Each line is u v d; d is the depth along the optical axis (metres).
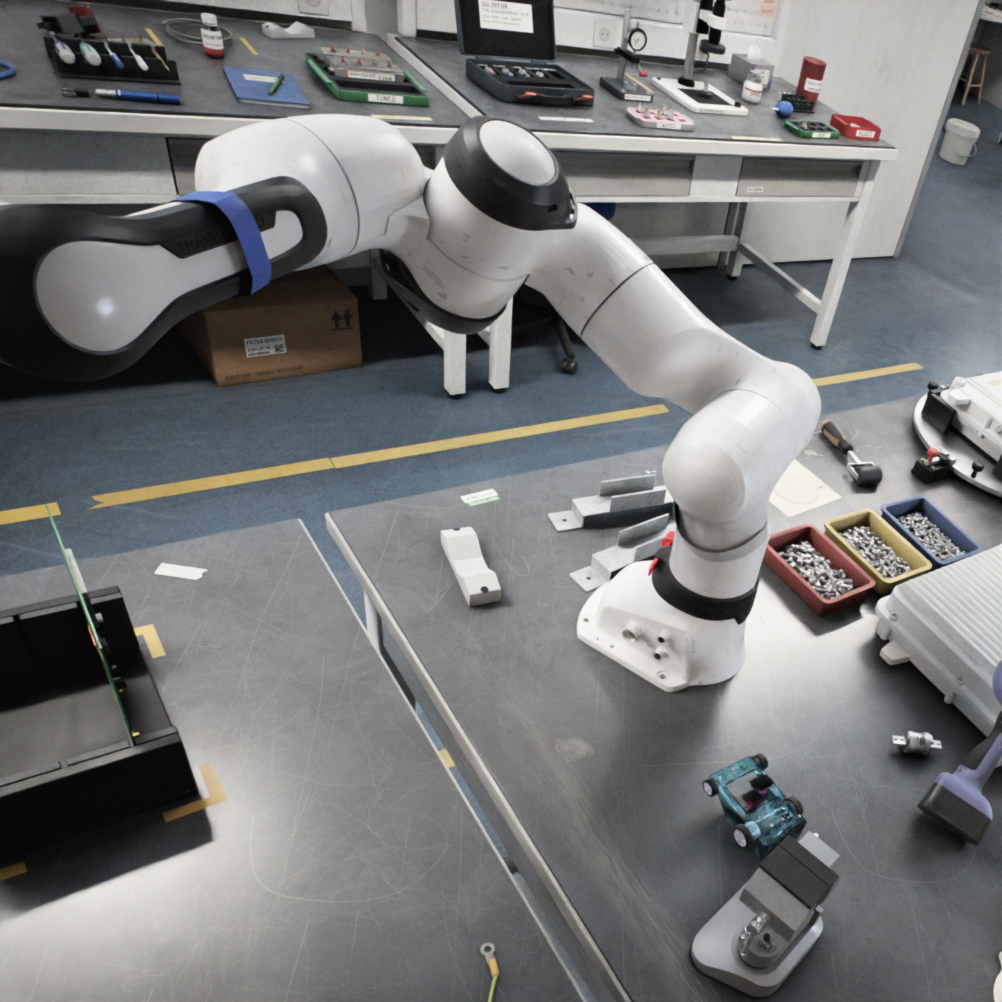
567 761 1.010
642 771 1.027
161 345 2.711
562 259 0.868
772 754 1.095
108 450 2.341
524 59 2.717
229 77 2.128
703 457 0.862
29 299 0.497
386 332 3.081
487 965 0.828
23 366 0.520
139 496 2.254
